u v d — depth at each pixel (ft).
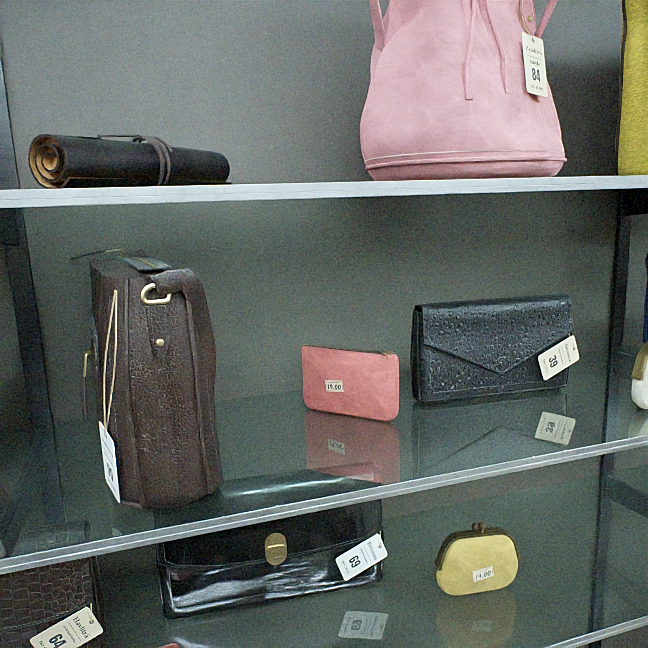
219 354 2.403
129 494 1.473
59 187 1.408
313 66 2.306
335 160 2.404
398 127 1.788
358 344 2.591
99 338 1.439
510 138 1.774
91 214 2.155
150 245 2.239
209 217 2.289
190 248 2.288
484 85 1.766
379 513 2.216
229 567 2.112
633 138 2.235
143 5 2.081
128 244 2.214
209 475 1.516
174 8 2.114
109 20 2.057
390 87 1.859
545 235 2.791
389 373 2.055
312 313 2.496
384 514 2.799
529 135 1.808
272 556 2.121
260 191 1.366
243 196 1.356
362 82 2.379
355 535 2.189
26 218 2.091
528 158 1.790
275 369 2.491
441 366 2.214
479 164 1.782
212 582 2.111
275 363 2.486
